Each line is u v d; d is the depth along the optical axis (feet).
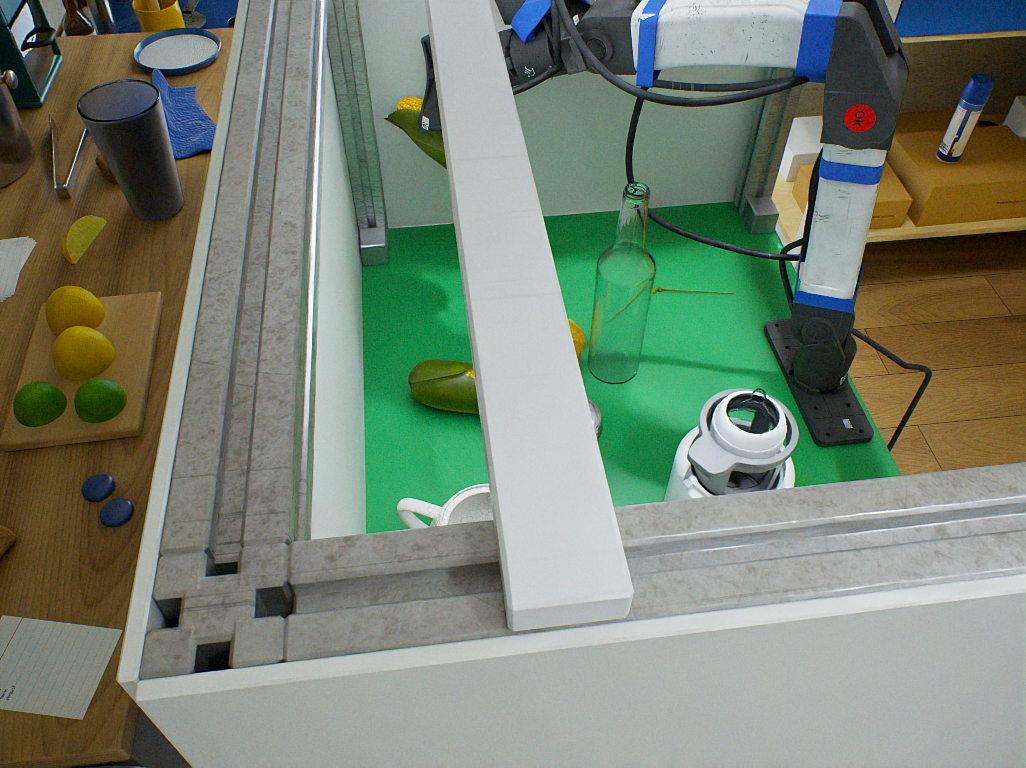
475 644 0.808
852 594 0.845
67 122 3.957
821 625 0.845
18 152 3.618
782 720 1.051
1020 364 6.983
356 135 3.593
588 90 3.687
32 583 2.408
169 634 0.813
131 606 0.832
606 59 2.701
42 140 3.859
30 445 2.697
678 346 3.593
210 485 0.926
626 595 0.788
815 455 3.221
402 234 4.073
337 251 2.918
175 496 0.916
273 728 0.863
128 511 2.544
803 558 0.869
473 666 0.812
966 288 7.585
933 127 7.885
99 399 2.701
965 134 6.824
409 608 0.832
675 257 3.969
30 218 3.489
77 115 3.996
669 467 3.182
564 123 3.794
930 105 8.458
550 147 3.878
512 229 1.133
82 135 3.763
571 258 3.962
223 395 1.012
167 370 2.941
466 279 1.070
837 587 0.848
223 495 0.952
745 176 4.080
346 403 2.750
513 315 1.025
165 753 2.425
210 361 1.046
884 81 2.392
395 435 3.277
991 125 8.081
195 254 1.178
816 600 0.838
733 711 1.003
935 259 7.842
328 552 0.872
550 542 0.820
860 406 3.335
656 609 0.832
